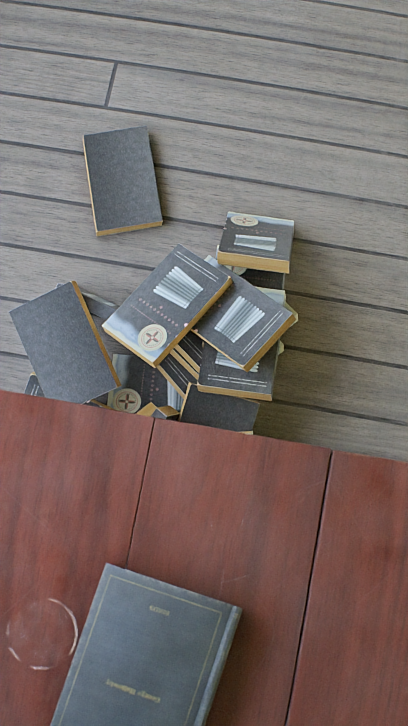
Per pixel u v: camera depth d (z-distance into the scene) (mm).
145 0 2050
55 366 1781
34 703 1041
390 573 1067
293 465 1093
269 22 2036
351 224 1939
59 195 1957
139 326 1747
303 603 1061
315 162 1967
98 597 1041
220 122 1988
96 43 2029
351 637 1053
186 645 1030
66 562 1073
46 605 1063
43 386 1784
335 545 1074
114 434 1102
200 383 1729
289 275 1918
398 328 1893
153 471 1093
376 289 1910
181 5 2046
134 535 1078
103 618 1037
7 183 1964
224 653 1029
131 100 2000
